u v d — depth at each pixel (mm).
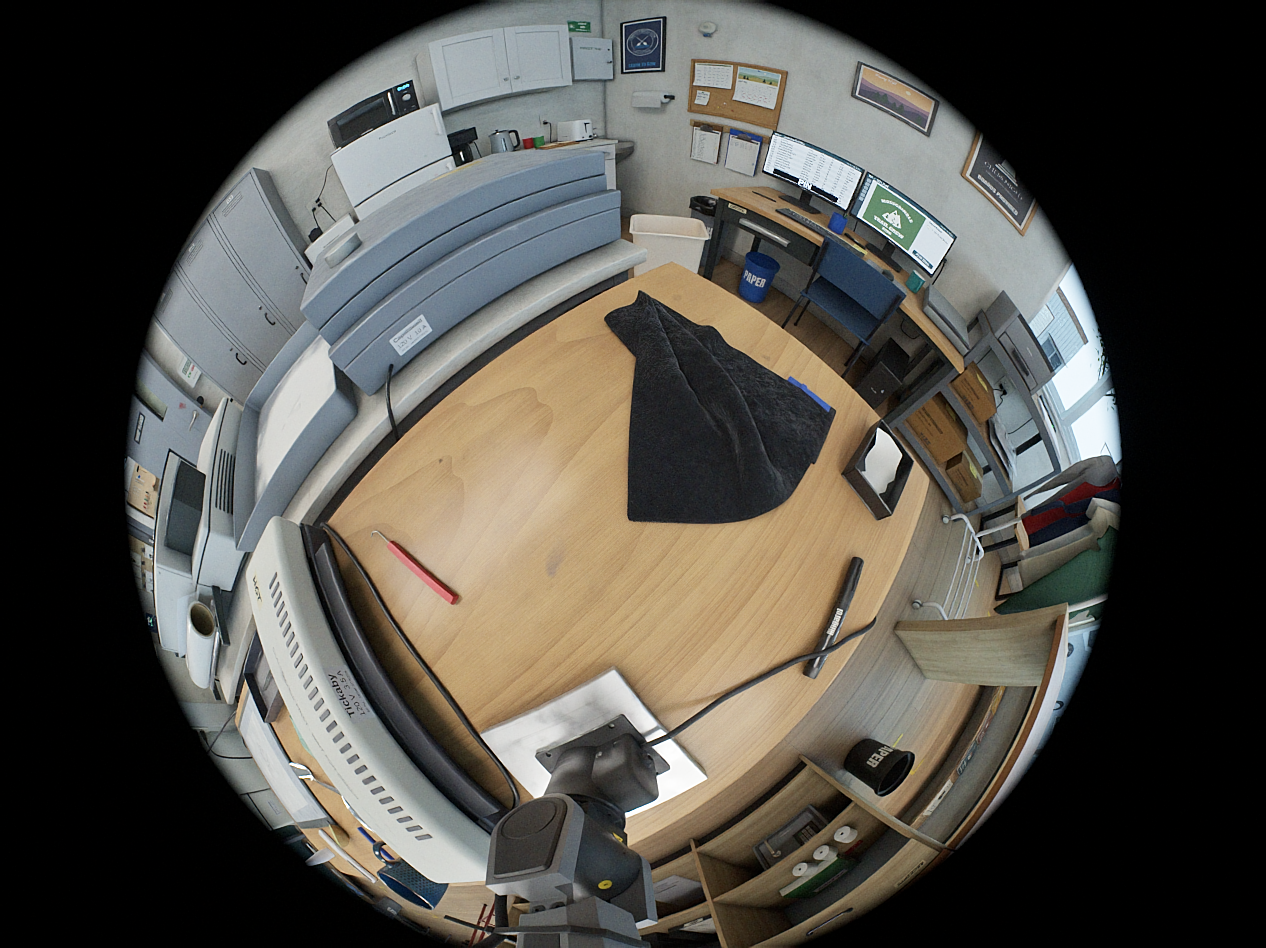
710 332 350
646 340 335
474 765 192
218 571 160
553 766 185
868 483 266
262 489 296
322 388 366
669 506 288
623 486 299
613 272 456
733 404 288
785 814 578
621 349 360
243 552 229
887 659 902
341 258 194
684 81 618
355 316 250
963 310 668
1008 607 390
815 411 320
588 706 214
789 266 1504
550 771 183
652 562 274
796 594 258
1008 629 284
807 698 217
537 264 391
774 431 310
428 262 281
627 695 218
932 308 627
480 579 267
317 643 151
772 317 1599
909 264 806
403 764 130
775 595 259
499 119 829
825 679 223
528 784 178
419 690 221
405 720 169
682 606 259
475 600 260
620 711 212
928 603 873
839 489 295
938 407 966
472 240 298
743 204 904
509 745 195
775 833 519
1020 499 684
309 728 98
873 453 305
